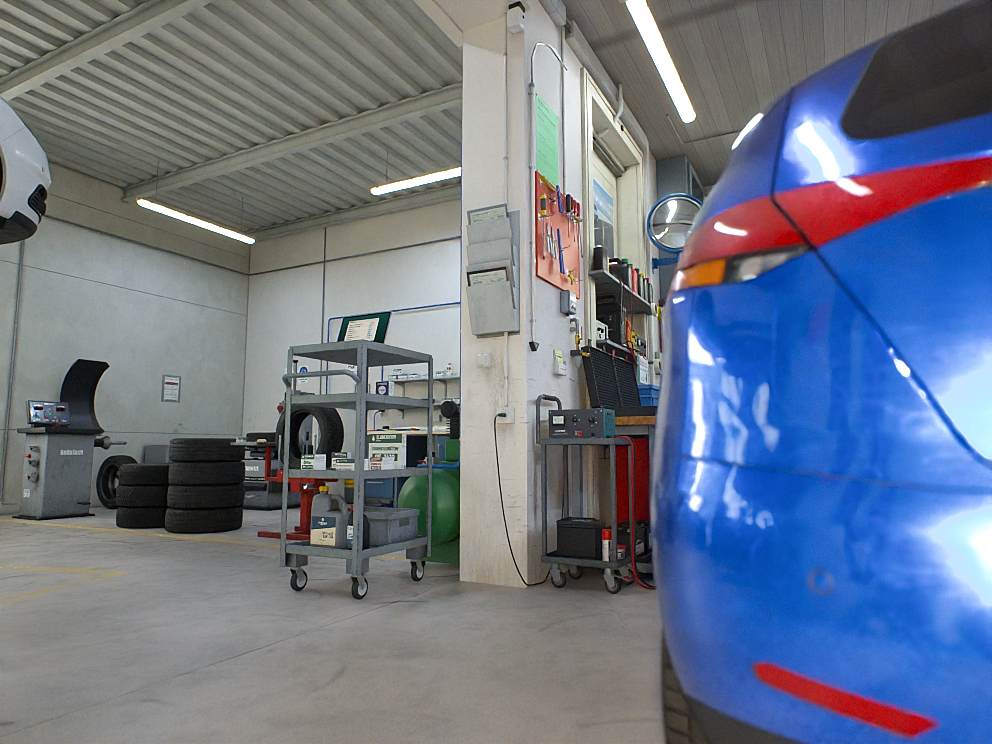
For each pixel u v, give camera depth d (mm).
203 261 9119
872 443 684
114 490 7641
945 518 621
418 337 8276
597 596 3009
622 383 4390
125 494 5615
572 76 4184
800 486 728
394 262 8588
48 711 1688
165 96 6151
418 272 8382
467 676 1948
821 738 702
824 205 783
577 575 3389
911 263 690
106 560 3991
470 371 3476
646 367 5025
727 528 802
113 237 8055
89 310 7747
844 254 742
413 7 4914
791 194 833
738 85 4858
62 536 5096
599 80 4543
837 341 726
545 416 3501
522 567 3217
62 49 5337
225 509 5399
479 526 3354
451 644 2268
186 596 3011
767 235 832
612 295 4629
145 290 8392
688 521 878
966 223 666
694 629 854
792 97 987
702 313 903
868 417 691
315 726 1596
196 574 3542
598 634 2390
